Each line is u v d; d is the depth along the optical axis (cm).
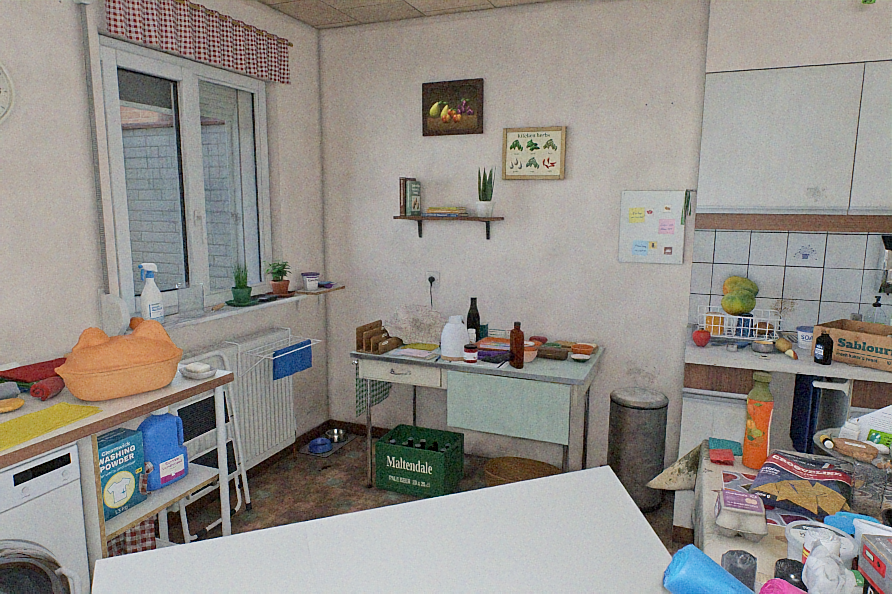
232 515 287.6
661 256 301.0
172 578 110.1
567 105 308.7
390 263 361.7
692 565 93.0
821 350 231.9
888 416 164.4
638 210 302.0
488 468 309.3
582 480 146.4
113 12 228.8
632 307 310.9
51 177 215.8
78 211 226.1
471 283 343.4
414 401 361.7
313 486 317.5
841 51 235.1
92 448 164.4
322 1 307.9
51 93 213.8
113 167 243.4
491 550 126.1
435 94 333.3
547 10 305.8
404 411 373.0
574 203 314.6
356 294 374.1
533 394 265.8
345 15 329.4
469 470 337.8
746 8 245.2
